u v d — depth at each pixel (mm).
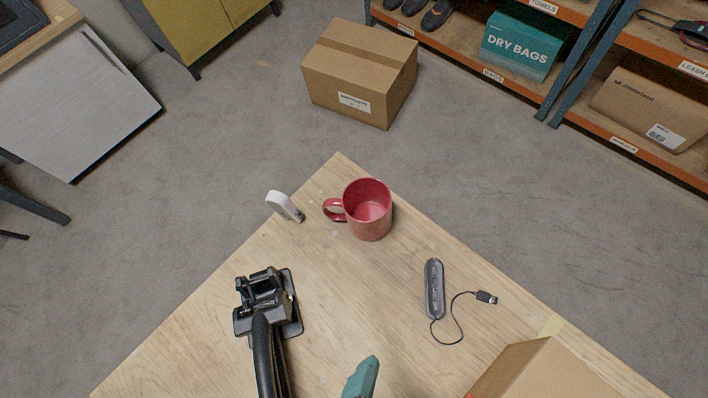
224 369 588
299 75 1906
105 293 1521
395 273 622
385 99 1495
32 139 1481
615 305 1293
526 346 454
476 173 1563
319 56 1590
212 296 640
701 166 1334
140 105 1740
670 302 1278
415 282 612
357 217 668
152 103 1780
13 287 1579
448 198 1529
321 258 647
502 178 1540
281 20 2096
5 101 1340
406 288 610
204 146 1781
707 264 1315
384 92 1469
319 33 2018
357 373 337
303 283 632
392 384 553
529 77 1570
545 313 571
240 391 572
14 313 1529
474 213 1490
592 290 1321
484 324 574
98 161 1815
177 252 1562
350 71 1535
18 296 1559
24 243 1665
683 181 1451
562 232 1419
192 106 1898
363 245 649
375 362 359
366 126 1726
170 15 1636
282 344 594
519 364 418
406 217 662
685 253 1339
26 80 1350
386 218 584
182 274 1518
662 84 1263
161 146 1810
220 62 2009
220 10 1800
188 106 1901
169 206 1662
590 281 1334
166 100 1935
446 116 1700
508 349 526
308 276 636
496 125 1651
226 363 592
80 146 1643
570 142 1575
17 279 1593
